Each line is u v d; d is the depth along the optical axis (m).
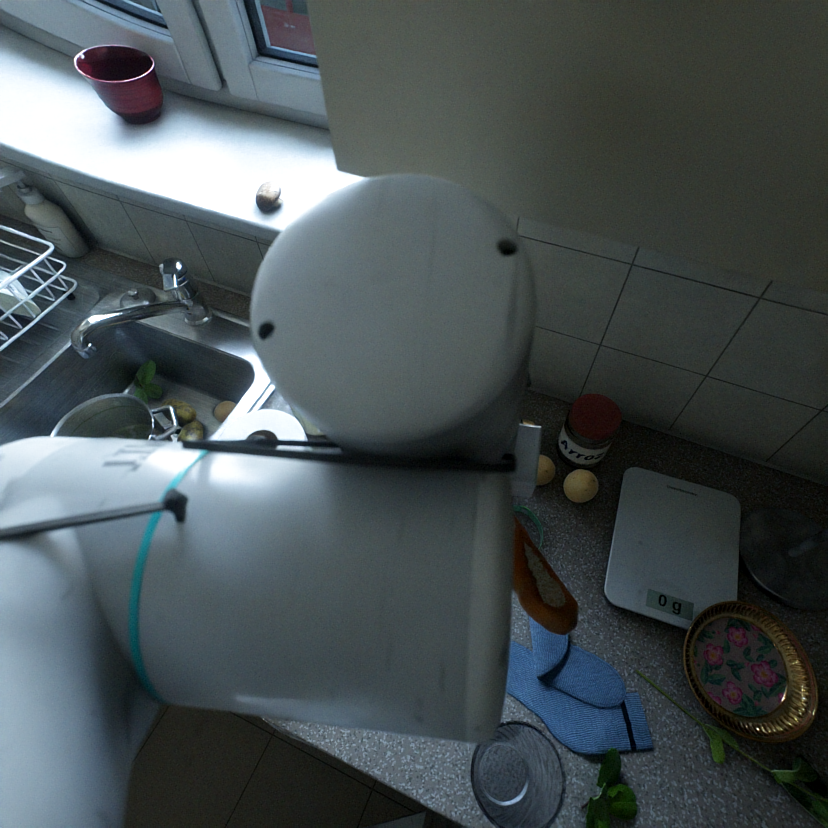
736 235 0.242
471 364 0.160
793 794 0.618
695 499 0.789
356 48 0.245
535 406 0.904
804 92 0.196
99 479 0.189
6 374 0.960
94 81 0.938
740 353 0.695
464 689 0.156
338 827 1.317
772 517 0.778
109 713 0.164
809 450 0.780
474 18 0.216
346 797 1.348
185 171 0.929
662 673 0.678
